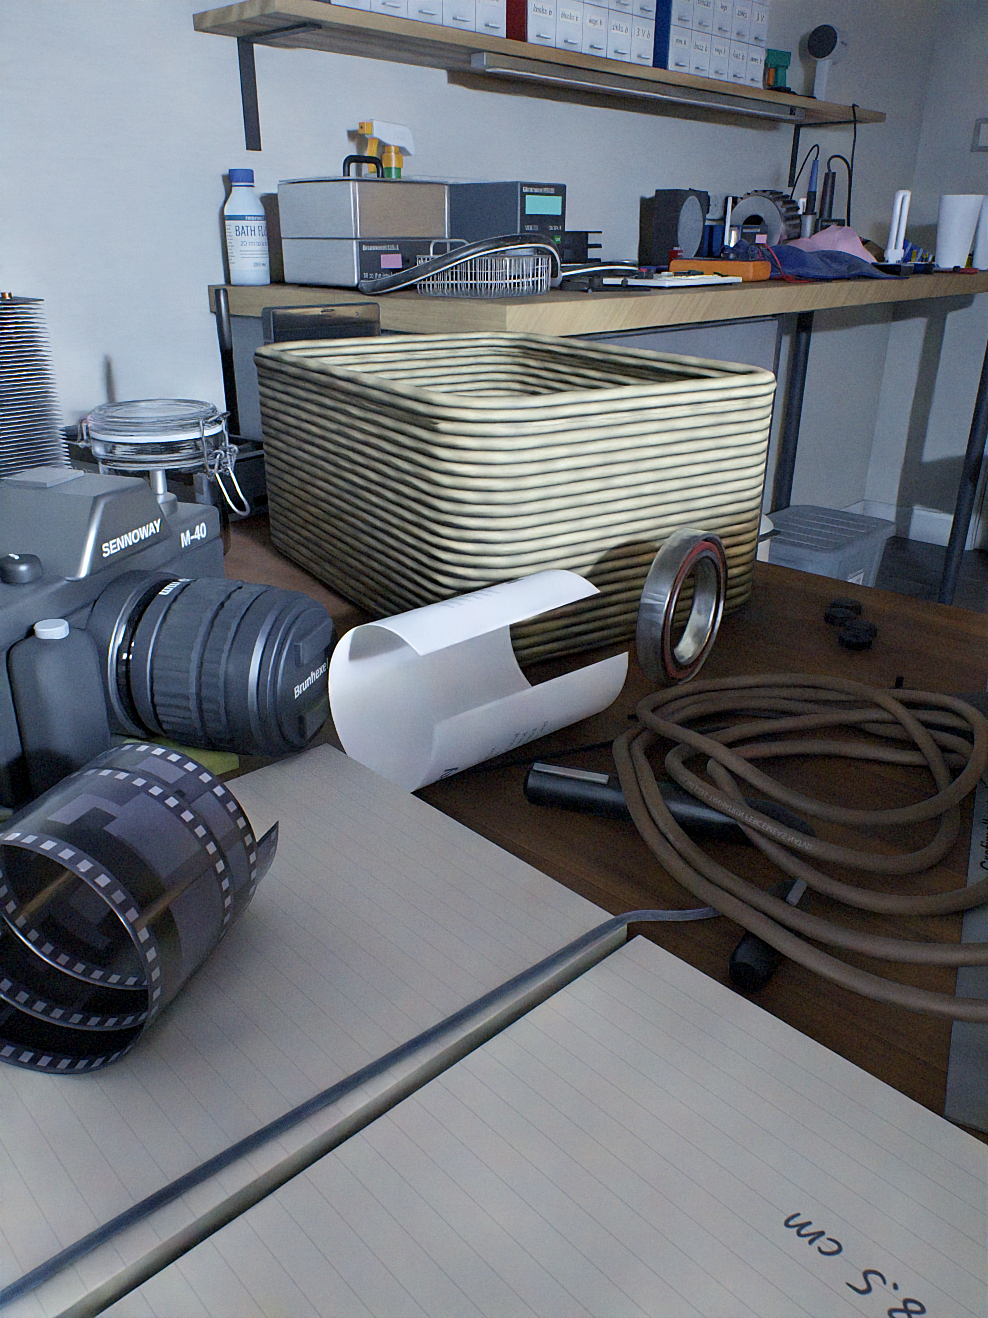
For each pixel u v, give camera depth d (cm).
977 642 48.4
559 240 159.8
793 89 240.5
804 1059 22.8
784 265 167.3
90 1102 21.5
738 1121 21.2
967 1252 18.5
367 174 158.7
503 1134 20.9
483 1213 19.2
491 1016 23.9
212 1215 19.2
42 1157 20.2
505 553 42.3
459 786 35.6
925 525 325.0
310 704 35.6
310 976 25.1
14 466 58.1
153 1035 23.3
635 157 205.6
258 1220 19.1
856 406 314.2
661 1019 24.0
